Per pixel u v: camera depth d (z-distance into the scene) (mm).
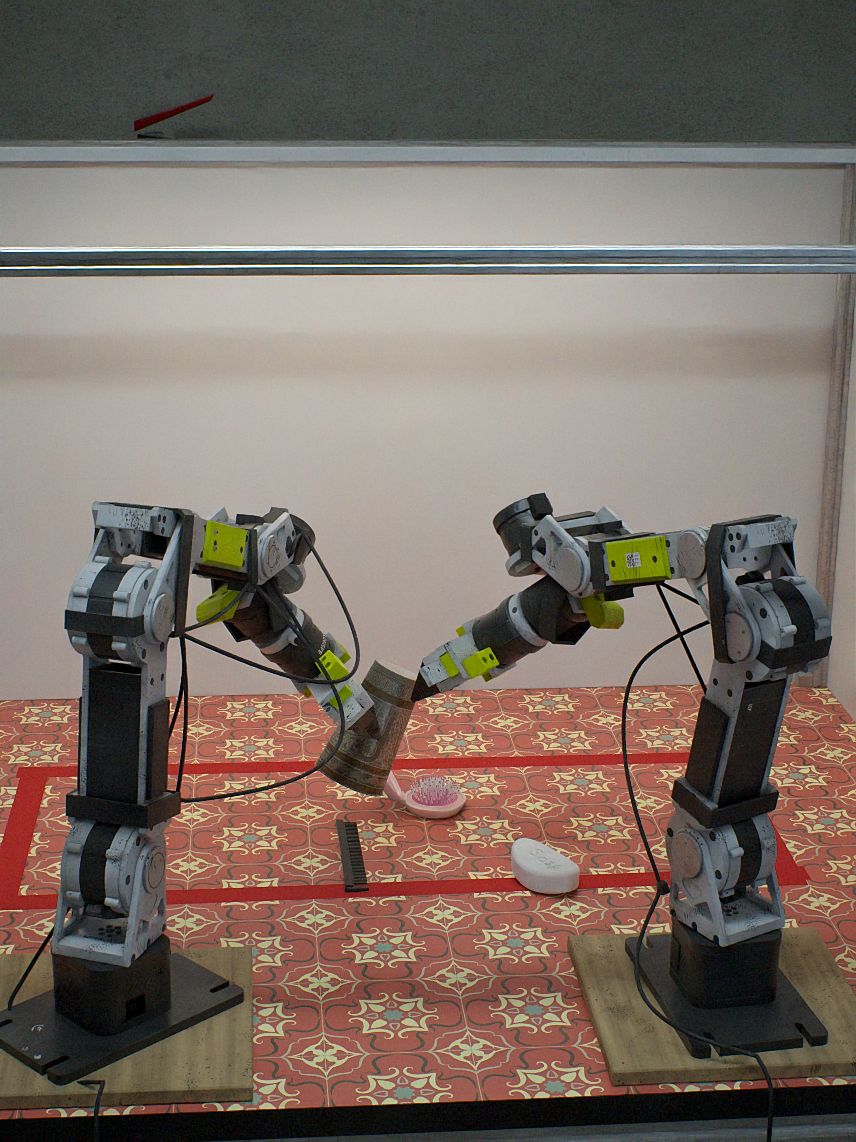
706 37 2814
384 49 2776
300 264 1438
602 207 2432
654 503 2553
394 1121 1656
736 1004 1761
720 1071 1684
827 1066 1692
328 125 2800
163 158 2070
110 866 1680
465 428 2500
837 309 2489
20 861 2092
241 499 2502
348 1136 1667
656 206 2437
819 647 1647
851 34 2832
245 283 2420
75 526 2493
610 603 1899
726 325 2491
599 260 1457
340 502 2515
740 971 1752
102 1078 1655
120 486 2482
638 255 1454
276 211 2397
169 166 2370
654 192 2432
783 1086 1681
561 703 2563
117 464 2474
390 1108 1651
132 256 1421
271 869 2081
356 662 1847
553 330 2473
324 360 2458
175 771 2333
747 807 1735
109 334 2424
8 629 2525
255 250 1427
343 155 2086
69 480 2474
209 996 1771
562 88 2816
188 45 2749
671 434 2527
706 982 1749
